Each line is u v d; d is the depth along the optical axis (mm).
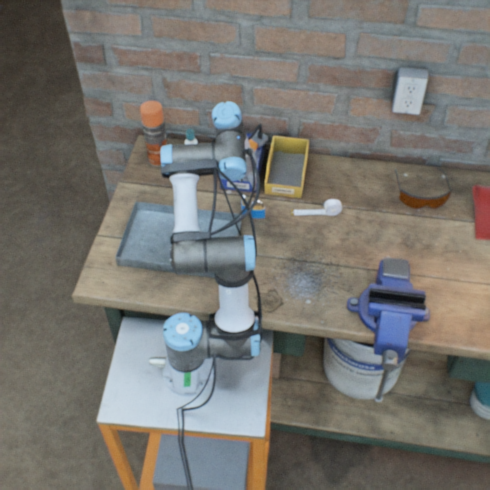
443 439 2189
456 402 2276
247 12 1752
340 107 1938
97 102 2077
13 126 3498
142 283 1764
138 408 1642
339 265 1797
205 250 1412
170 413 1633
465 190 1958
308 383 2323
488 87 1799
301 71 1867
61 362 2615
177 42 1864
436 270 1777
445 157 2013
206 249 1413
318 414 2250
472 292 1731
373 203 1931
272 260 1806
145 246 1841
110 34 1879
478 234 1844
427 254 1811
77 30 1884
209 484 2057
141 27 1842
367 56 1795
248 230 1874
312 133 2025
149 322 1798
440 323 1673
